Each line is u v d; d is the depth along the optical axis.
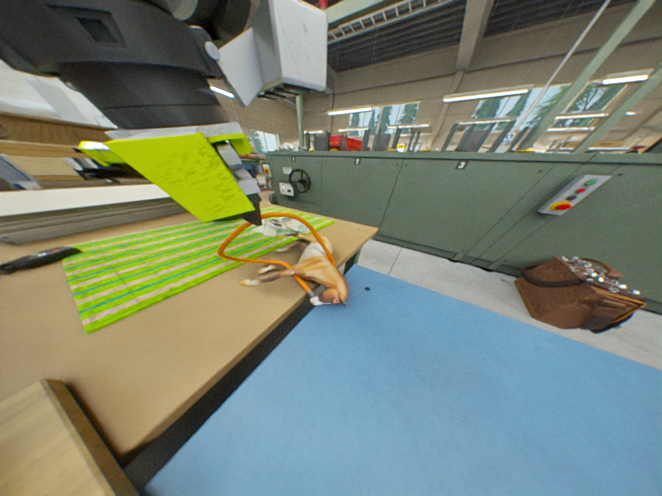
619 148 2.489
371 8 0.933
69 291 0.196
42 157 0.514
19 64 0.054
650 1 0.593
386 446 0.100
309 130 7.213
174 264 0.254
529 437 0.107
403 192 1.046
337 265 0.287
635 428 0.114
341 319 0.183
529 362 0.151
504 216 0.856
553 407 0.122
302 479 0.088
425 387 0.129
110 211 0.375
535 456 0.100
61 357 0.133
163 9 0.058
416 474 0.091
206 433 0.100
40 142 0.581
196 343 0.149
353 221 1.407
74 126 0.614
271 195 2.038
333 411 0.113
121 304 0.180
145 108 0.065
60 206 0.321
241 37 0.069
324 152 1.152
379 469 0.092
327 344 0.156
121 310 0.173
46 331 0.151
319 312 0.190
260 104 5.851
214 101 0.080
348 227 0.476
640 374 0.148
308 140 1.420
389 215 1.196
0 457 0.080
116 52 0.051
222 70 0.075
